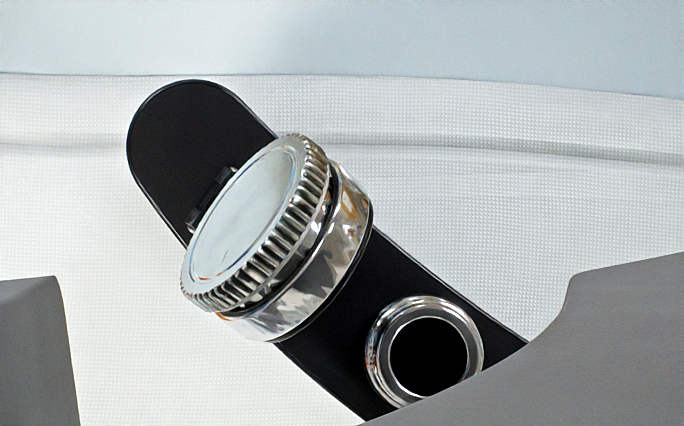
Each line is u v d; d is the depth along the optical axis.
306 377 0.336
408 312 0.228
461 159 0.338
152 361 0.334
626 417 0.100
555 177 0.339
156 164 0.239
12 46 0.335
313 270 0.197
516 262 0.338
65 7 0.336
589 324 0.119
